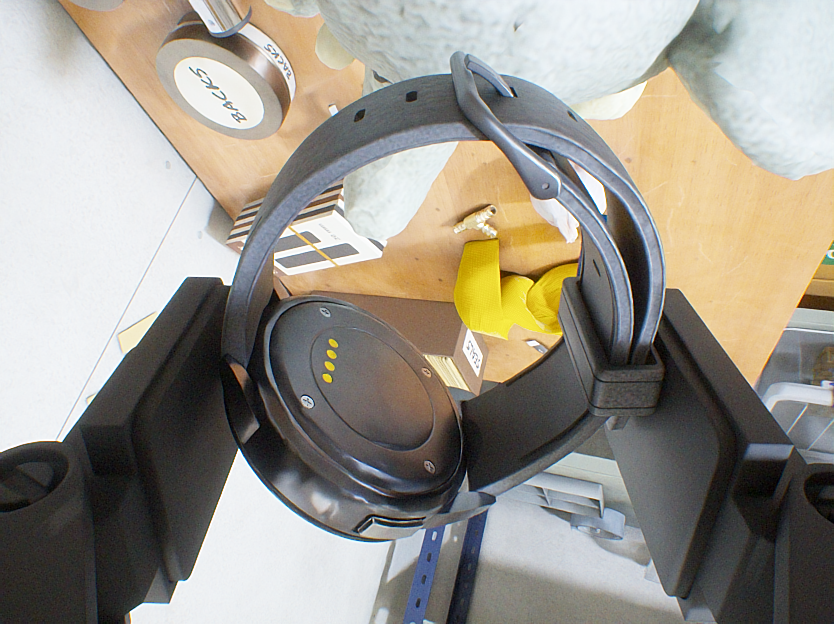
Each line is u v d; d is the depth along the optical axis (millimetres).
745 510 73
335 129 82
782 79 133
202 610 677
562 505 1341
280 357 96
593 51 131
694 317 95
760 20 130
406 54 133
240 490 718
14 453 72
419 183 213
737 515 73
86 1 383
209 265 621
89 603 57
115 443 74
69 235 468
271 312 104
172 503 83
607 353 92
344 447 91
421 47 130
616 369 89
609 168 74
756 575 72
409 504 94
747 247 453
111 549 73
